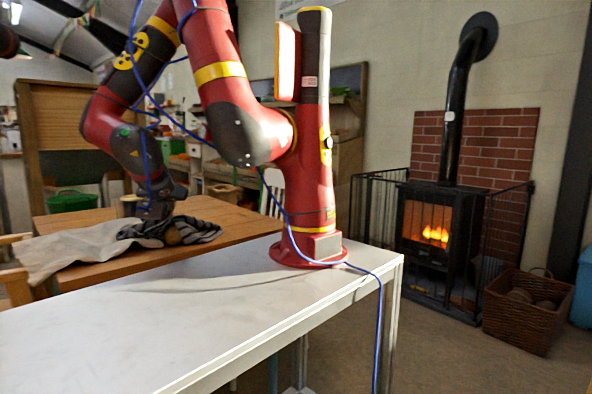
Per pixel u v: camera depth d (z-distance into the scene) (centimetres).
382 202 310.9
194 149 440.1
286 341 58.4
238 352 50.3
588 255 183.5
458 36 245.0
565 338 173.6
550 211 215.6
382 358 92.5
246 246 92.4
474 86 240.8
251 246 92.4
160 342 50.8
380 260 83.8
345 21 318.7
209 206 144.5
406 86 279.9
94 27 687.0
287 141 75.2
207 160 438.0
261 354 54.3
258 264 80.3
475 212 220.8
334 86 335.5
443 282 229.3
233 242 101.9
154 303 62.0
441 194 213.6
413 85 275.2
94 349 49.0
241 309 60.4
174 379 43.4
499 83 228.9
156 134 640.0
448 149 228.5
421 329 179.8
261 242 95.8
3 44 81.4
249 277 73.3
